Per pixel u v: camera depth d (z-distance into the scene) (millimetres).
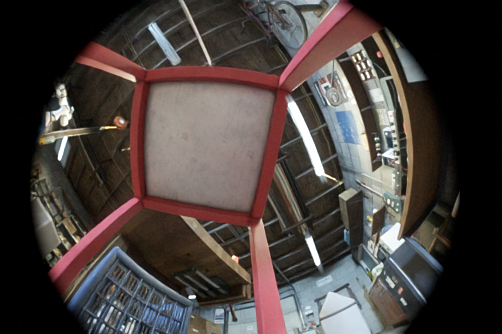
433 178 387
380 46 182
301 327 2197
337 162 2305
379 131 954
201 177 337
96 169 1744
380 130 933
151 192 348
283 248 3091
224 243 2583
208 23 1243
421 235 552
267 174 308
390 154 820
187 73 215
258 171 335
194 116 279
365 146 1126
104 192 2406
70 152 1878
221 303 687
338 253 3267
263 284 177
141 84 211
